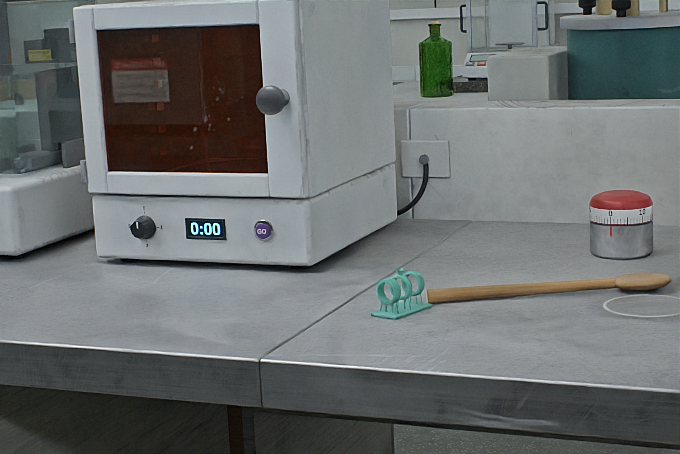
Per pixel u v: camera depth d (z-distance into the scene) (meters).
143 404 1.514
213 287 1.260
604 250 1.295
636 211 1.280
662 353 0.978
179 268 1.352
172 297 1.228
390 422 1.746
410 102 1.617
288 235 1.294
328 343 1.049
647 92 1.655
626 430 0.913
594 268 1.261
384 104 1.464
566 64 1.773
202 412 1.646
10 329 1.141
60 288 1.288
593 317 1.087
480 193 1.537
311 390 1.002
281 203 1.291
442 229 1.487
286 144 1.271
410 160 1.557
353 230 1.389
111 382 1.072
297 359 1.009
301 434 1.978
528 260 1.309
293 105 1.260
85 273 1.350
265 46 1.259
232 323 1.124
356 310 1.147
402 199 1.576
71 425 1.381
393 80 4.049
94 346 1.074
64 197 1.488
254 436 1.831
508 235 1.436
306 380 1.002
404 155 1.559
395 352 1.015
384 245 1.415
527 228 1.469
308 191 1.286
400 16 3.995
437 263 1.316
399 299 1.133
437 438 3.402
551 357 0.982
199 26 1.285
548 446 3.307
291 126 1.265
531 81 1.692
